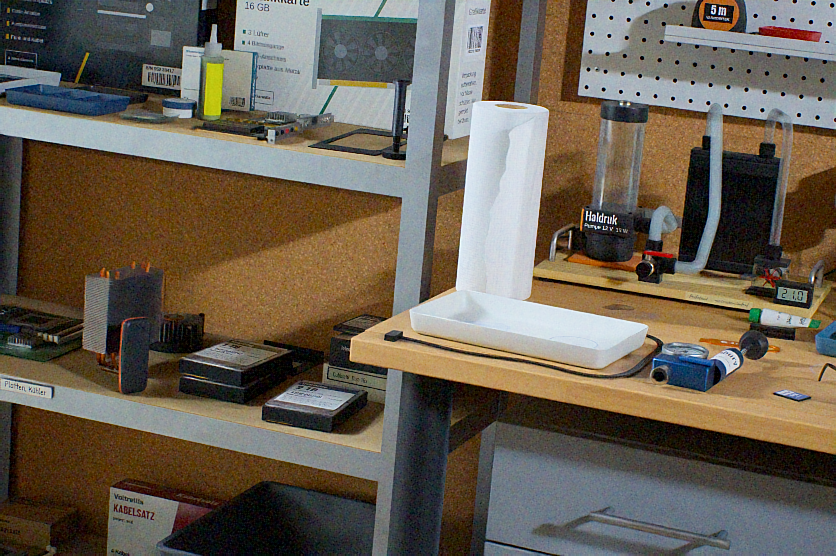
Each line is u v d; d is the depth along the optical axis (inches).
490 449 113.53
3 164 123.08
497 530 86.00
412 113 94.81
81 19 114.36
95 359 111.29
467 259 93.06
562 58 108.68
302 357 114.94
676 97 105.64
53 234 123.65
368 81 107.40
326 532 116.95
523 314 88.77
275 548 118.42
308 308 117.54
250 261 118.52
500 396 111.29
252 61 108.05
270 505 118.17
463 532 116.10
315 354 115.11
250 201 117.81
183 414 102.93
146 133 100.87
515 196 91.34
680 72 105.32
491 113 91.09
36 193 123.61
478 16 106.27
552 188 110.23
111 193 121.47
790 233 105.42
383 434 98.43
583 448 83.76
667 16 105.07
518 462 85.05
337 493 118.95
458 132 106.41
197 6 111.78
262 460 120.59
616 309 93.27
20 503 124.73
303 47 108.73
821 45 98.35
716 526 82.04
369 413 105.42
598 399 79.74
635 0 105.60
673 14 104.92
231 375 104.66
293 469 119.85
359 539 116.17
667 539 82.99
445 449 85.73
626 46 106.23
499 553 86.16
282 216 117.15
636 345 85.07
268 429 101.14
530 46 108.36
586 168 109.25
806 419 77.05
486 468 113.84
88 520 126.40
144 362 105.37
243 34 110.18
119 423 104.58
